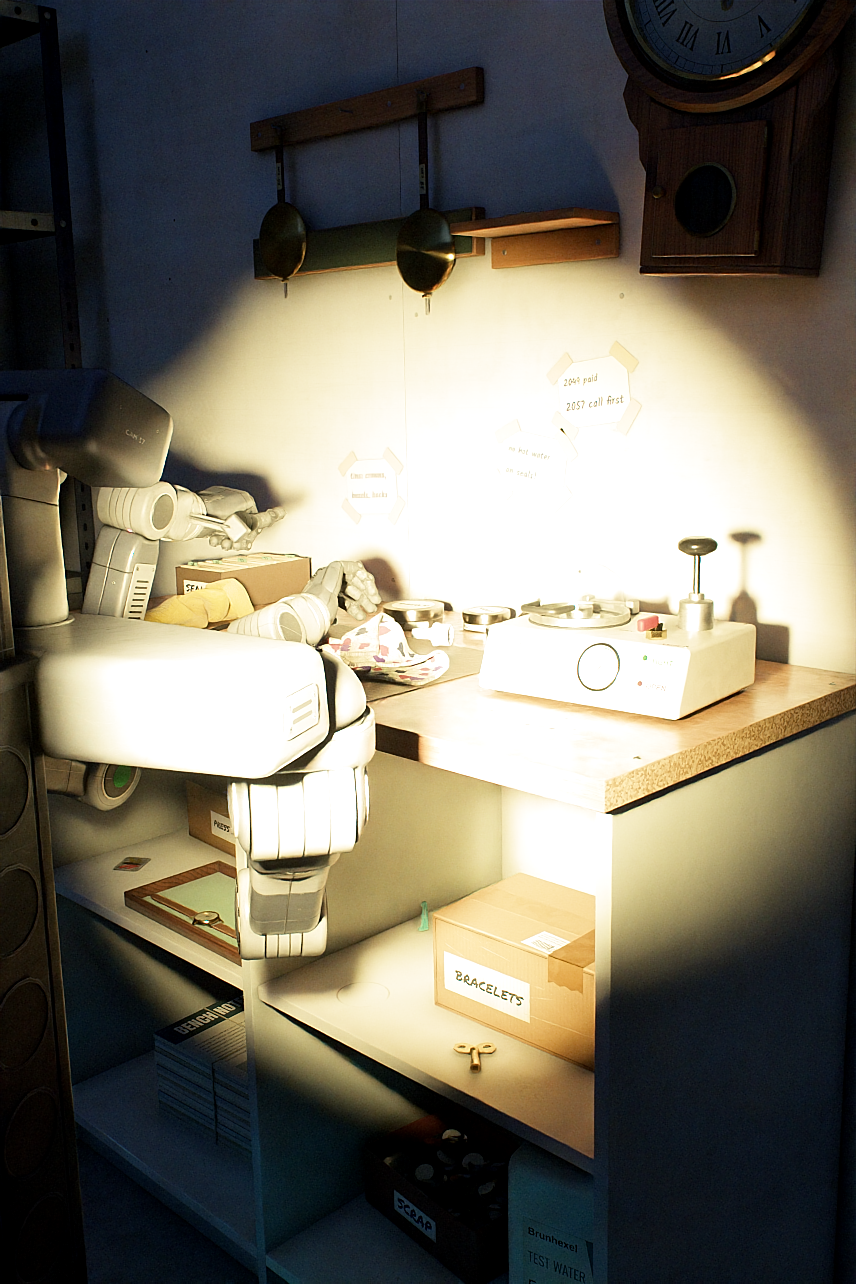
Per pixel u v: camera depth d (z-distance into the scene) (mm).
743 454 1544
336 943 1697
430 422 1909
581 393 1700
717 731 1254
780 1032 1432
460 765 1233
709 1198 1363
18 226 2304
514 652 1402
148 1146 1918
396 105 1832
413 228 1813
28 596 996
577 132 1641
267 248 2045
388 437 1978
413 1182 1738
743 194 1376
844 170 1401
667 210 1445
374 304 1954
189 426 2347
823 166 1398
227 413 2259
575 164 1651
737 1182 1404
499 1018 1475
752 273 1396
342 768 982
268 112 2057
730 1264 1417
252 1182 1826
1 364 2731
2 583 895
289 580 2059
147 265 2361
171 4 2190
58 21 2442
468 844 1864
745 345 1519
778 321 1485
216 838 2075
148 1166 1869
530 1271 1494
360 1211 1757
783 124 1344
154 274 2350
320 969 1648
